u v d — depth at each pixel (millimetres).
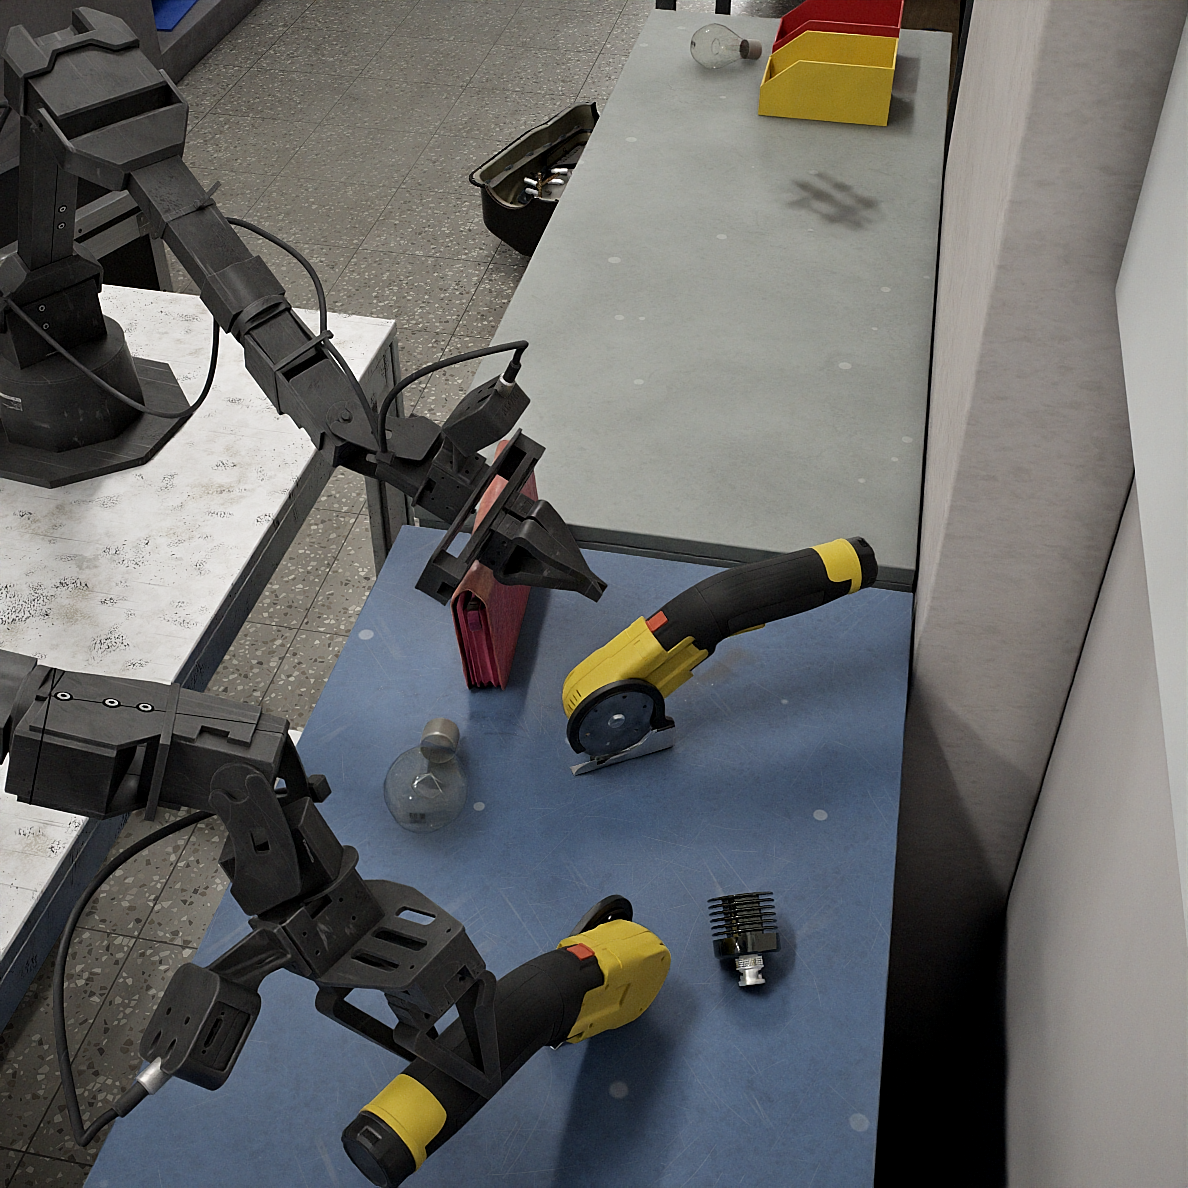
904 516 1318
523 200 3267
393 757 1100
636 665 1049
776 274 1637
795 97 1925
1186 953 734
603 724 1064
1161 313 781
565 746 1109
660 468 1369
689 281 1625
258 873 705
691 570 1261
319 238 3352
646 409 1441
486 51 4167
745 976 943
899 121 1937
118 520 1312
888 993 1450
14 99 1075
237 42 4206
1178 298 744
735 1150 871
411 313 3112
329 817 1057
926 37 2153
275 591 2452
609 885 1014
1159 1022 766
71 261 1302
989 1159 1237
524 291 1607
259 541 1294
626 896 1007
